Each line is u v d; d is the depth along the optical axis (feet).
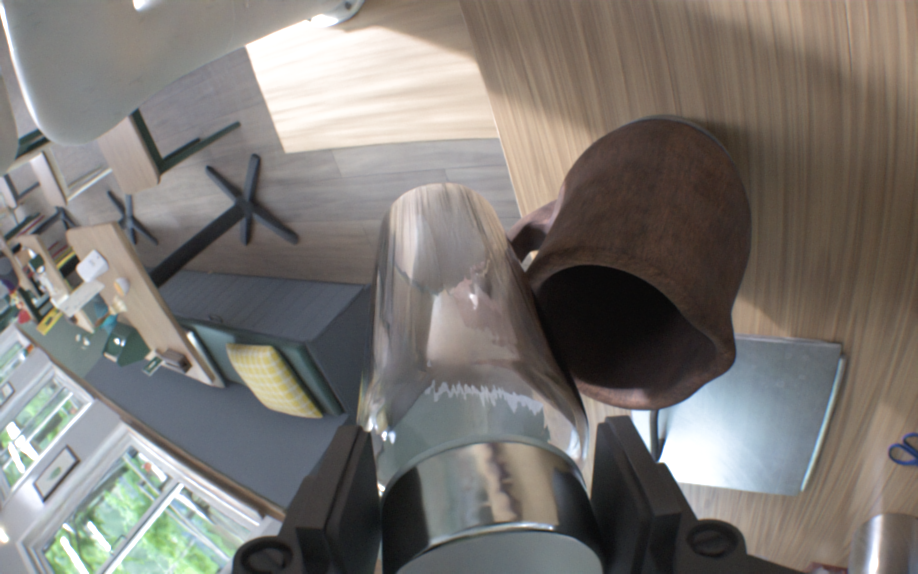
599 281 1.171
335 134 1.899
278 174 6.792
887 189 0.908
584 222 0.829
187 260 6.531
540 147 1.341
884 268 1.014
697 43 0.975
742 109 1.013
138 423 8.459
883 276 1.027
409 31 1.486
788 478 1.561
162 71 0.985
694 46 0.983
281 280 8.028
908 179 0.862
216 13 1.042
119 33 0.838
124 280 5.279
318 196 6.672
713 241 0.804
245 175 7.170
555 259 0.807
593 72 1.142
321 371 6.571
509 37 1.183
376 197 6.179
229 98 6.323
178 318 8.024
